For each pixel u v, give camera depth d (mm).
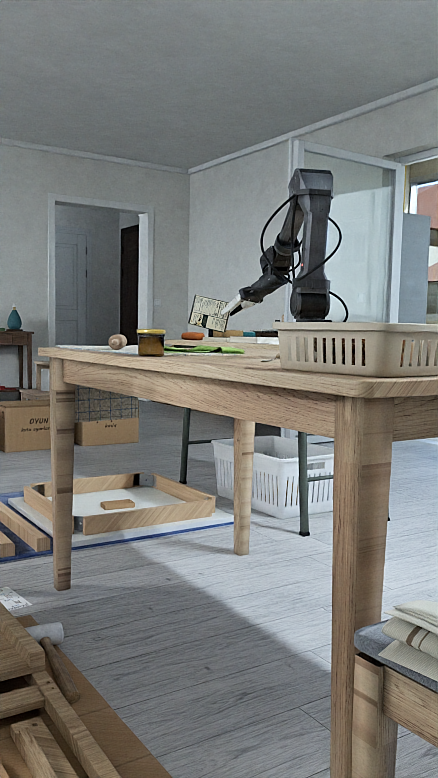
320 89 5129
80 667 1664
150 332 1569
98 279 9342
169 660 1707
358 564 1011
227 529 2833
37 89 5264
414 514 3133
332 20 3998
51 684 1479
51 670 1637
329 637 1854
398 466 4254
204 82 5032
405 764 1319
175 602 2067
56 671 1579
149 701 1519
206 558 2469
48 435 4574
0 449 4515
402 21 3996
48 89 5258
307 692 1571
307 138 6104
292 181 1644
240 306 2010
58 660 1622
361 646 825
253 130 6206
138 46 4420
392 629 777
